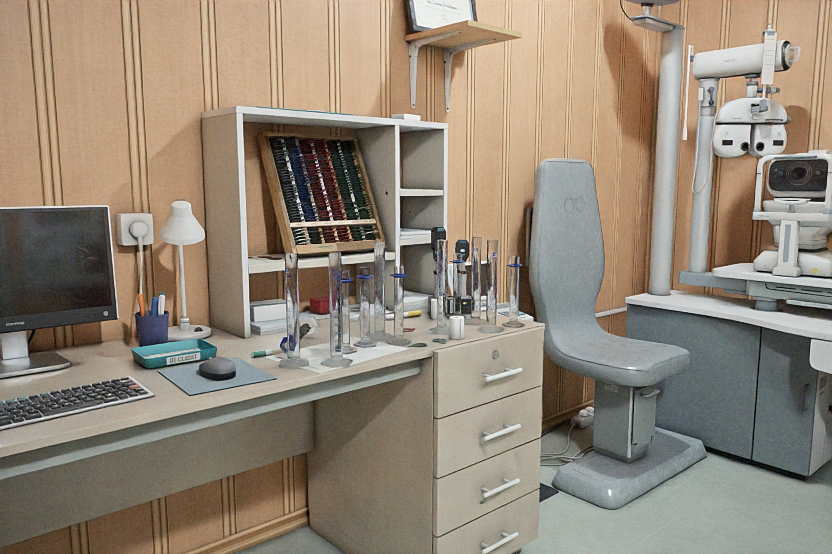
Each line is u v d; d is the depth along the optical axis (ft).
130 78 5.762
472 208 8.794
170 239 5.194
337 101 7.203
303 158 6.687
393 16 7.586
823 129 9.647
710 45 10.749
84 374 4.815
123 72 5.720
